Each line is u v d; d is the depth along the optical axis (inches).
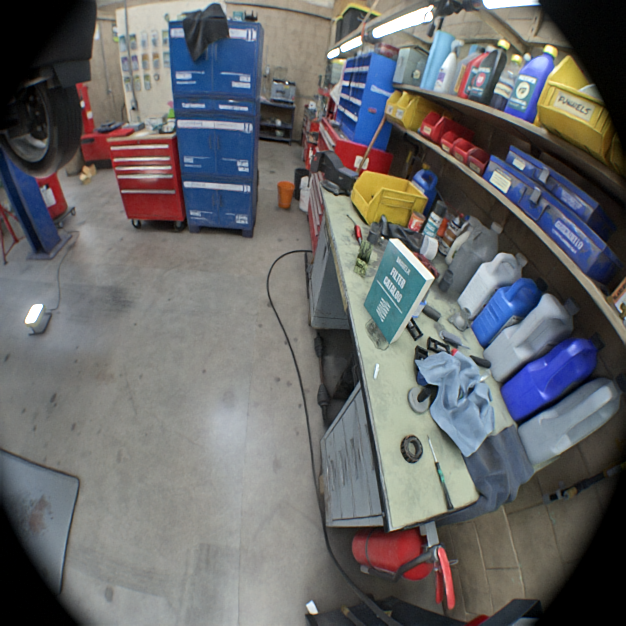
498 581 22.90
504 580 21.97
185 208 90.37
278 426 53.69
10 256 65.39
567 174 19.94
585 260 13.41
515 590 19.51
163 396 51.79
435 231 40.03
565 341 17.88
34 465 31.24
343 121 74.48
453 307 33.04
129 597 25.64
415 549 17.38
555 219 16.29
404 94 44.70
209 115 66.01
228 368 60.54
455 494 16.36
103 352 54.18
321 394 57.43
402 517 15.03
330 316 62.61
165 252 84.65
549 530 18.10
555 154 18.80
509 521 24.75
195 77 57.49
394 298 23.85
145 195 79.91
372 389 21.91
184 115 64.61
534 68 15.40
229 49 53.74
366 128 59.12
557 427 15.92
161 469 41.90
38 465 32.23
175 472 42.36
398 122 47.20
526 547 20.57
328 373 65.43
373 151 61.87
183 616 26.72
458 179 42.92
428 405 21.70
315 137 102.27
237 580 32.93
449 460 18.29
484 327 28.08
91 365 50.93
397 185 47.84
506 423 21.44
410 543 18.02
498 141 31.50
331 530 41.39
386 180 46.50
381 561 20.59
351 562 37.81
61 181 114.53
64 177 118.79
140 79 64.67
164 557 32.11
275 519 41.19
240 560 35.25
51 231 70.47
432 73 35.52
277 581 34.08
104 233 85.91
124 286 70.12
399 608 24.36
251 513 41.05
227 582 32.33
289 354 67.03
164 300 70.10
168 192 79.92
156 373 54.90
